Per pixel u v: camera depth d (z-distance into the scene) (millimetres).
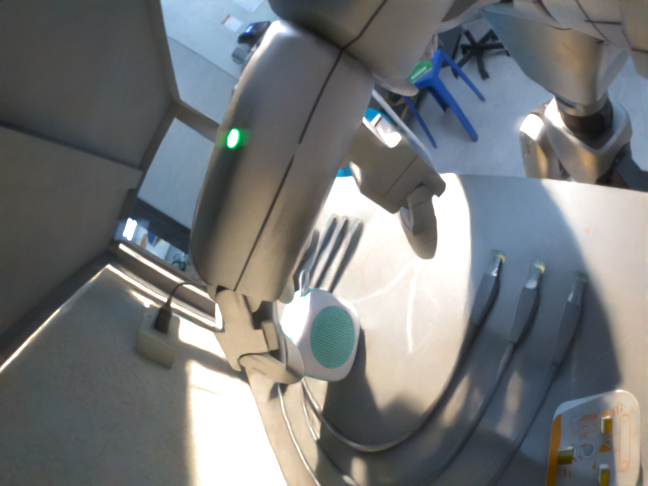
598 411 65
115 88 217
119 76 210
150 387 285
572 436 71
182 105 504
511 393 126
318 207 76
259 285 83
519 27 157
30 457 69
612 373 74
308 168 68
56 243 206
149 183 1372
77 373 191
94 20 108
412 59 63
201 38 1425
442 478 133
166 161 1400
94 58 141
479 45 1389
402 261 261
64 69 106
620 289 85
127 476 142
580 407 74
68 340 215
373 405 213
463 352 164
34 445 80
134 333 362
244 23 1545
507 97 1216
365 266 306
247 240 72
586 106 169
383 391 212
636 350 65
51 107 112
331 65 61
